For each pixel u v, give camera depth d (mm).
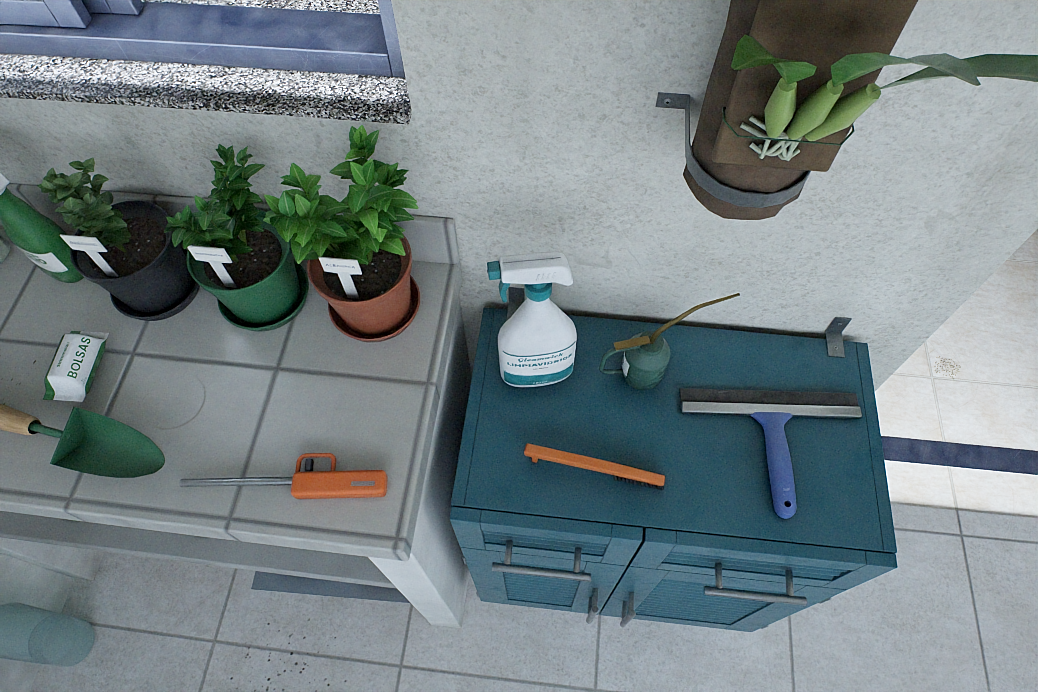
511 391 989
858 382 992
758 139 560
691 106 703
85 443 845
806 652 1504
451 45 672
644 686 1474
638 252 923
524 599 1414
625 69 674
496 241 937
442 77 707
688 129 667
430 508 992
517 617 1545
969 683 1468
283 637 1528
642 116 722
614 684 1477
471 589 1576
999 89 642
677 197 822
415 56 688
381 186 730
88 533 1213
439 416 995
